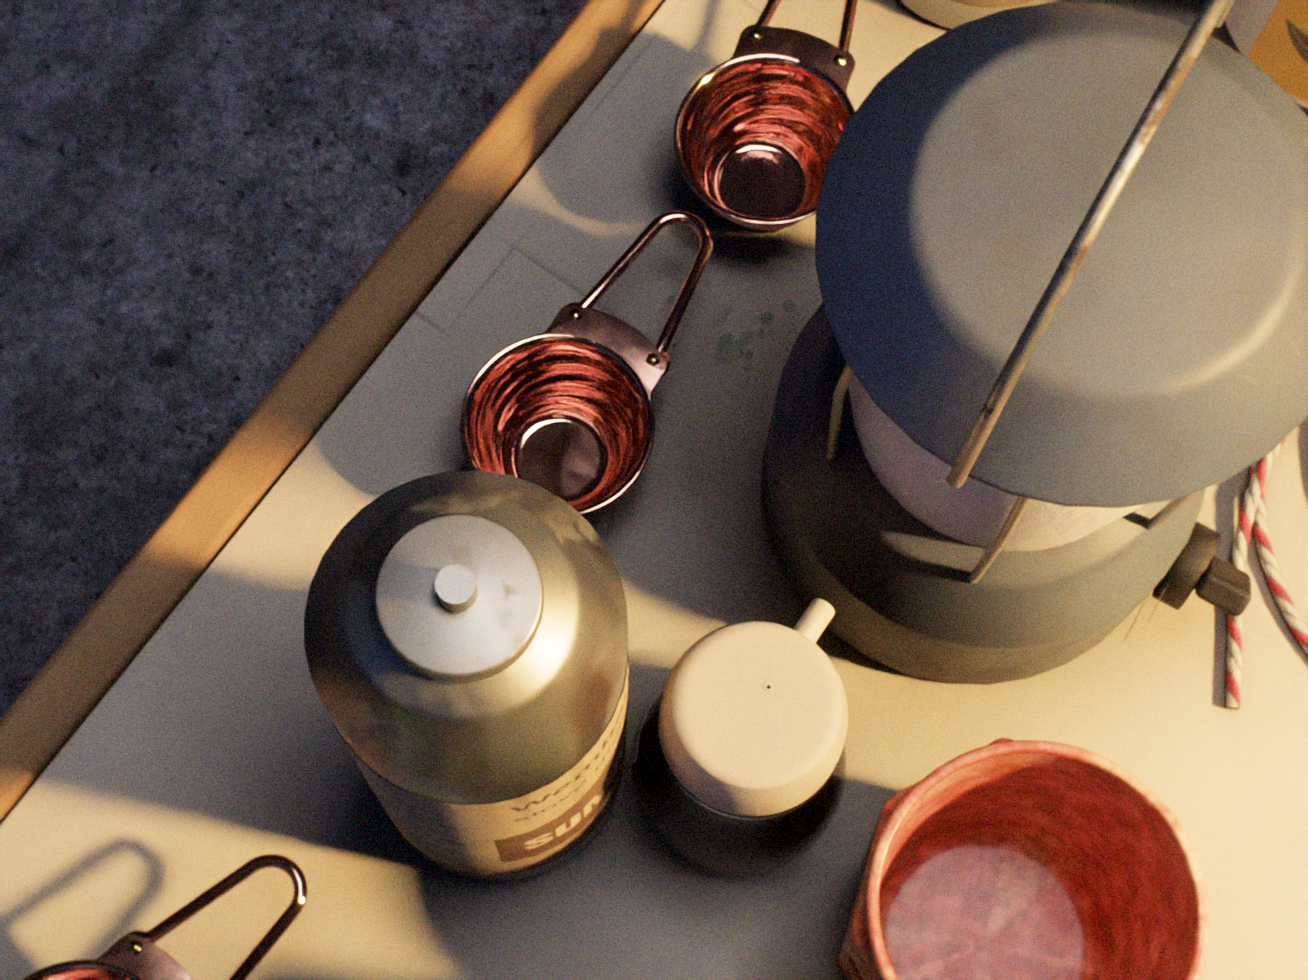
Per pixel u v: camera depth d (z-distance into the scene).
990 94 0.490
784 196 0.703
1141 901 0.595
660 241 0.700
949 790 0.584
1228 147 0.487
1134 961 0.599
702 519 0.676
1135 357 0.474
